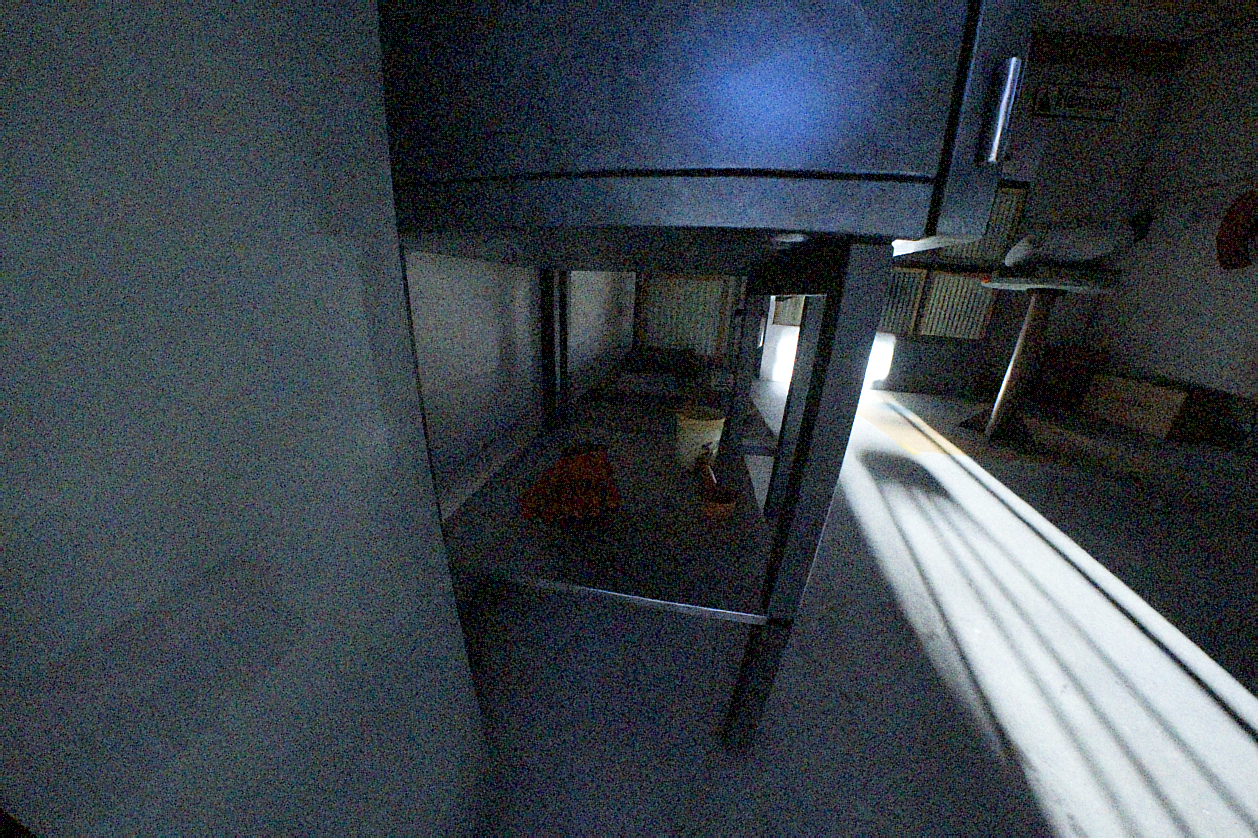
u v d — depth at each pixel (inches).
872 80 8.21
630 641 25.20
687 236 11.43
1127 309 87.04
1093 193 87.37
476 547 18.77
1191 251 72.58
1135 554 33.38
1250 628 23.62
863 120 8.54
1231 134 63.99
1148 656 22.36
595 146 9.97
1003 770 16.83
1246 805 13.67
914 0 7.49
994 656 23.41
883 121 8.45
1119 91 78.64
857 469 52.86
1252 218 57.41
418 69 10.10
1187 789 14.79
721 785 16.99
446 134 10.59
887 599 28.92
